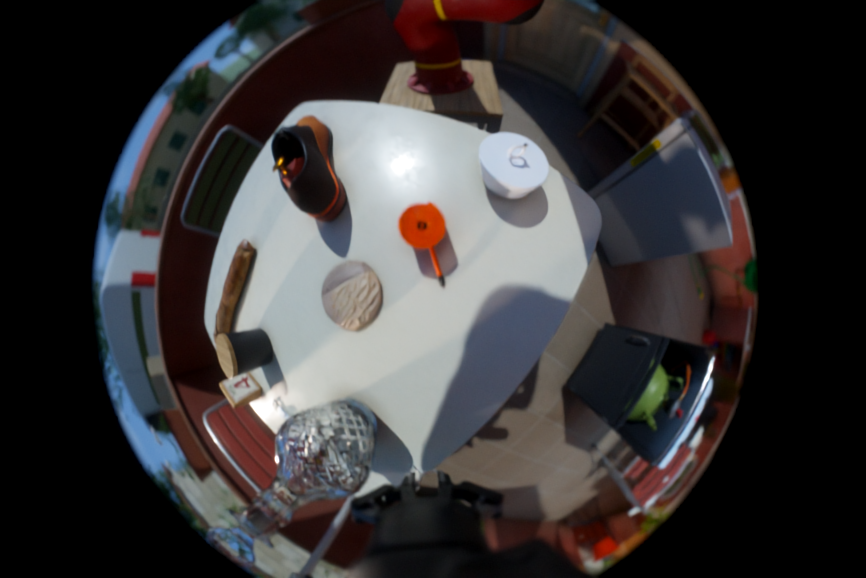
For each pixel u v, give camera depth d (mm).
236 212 322
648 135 424
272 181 296
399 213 249
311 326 271
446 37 179
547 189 217
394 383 250
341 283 244
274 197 292
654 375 326
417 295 245
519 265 225
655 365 319
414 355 246
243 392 255
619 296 807
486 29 480
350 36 334
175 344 441
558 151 861
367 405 257
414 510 65
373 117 259
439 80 326
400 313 248
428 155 243
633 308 781
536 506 826
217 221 481
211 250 595
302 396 279
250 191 312
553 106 839
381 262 253
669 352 322
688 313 594
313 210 217
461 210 236
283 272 282
